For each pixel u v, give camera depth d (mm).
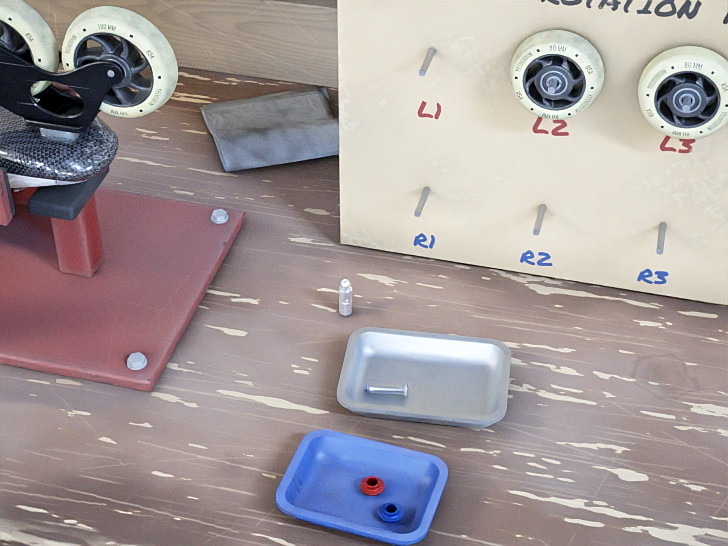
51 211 1109
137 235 1232
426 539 966
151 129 1396
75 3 1479
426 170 1157
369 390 1076
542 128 1100
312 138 1349
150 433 1049
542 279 1202
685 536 969
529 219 1162
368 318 1159
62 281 1179
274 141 1341
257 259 1224
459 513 986
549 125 1097
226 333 1143
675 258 1149
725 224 1114
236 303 1174
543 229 1165
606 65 1049
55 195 1116
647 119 1042
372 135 1148
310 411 1069
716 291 1160
